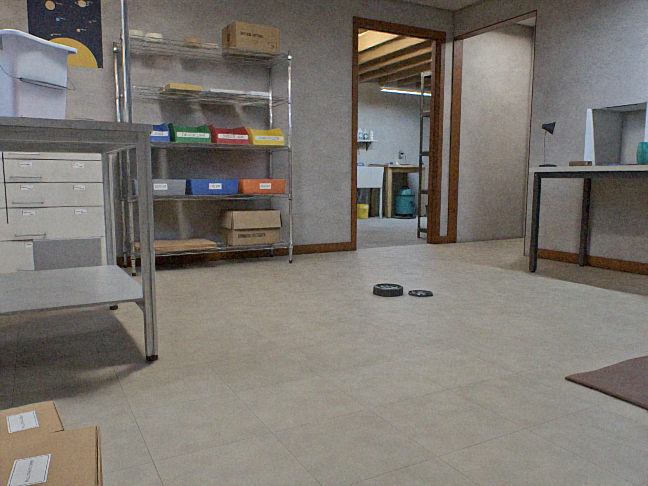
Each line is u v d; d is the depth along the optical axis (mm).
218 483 1170
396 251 4899
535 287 3288
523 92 5797
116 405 1571
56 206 3346
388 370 1861
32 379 1772
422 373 1833
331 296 3026
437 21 5135
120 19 3798
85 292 2036
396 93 9441
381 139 9400
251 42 3907
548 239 4419
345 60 4703
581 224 4051
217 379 1775
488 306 2797
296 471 1219
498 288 3256
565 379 1781
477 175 5613
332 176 4775
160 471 1218
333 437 1379
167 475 1201
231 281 3461
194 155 4161
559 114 4256
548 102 4339
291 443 1347
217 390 1683
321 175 4720
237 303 2853
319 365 1910
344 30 4665
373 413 1520
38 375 1808
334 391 1677
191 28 4040
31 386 1712
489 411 1535
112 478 1189
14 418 1265
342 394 1654
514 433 1403
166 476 1197
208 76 4143
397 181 9671
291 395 1645
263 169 4450
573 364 1925
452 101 5321
